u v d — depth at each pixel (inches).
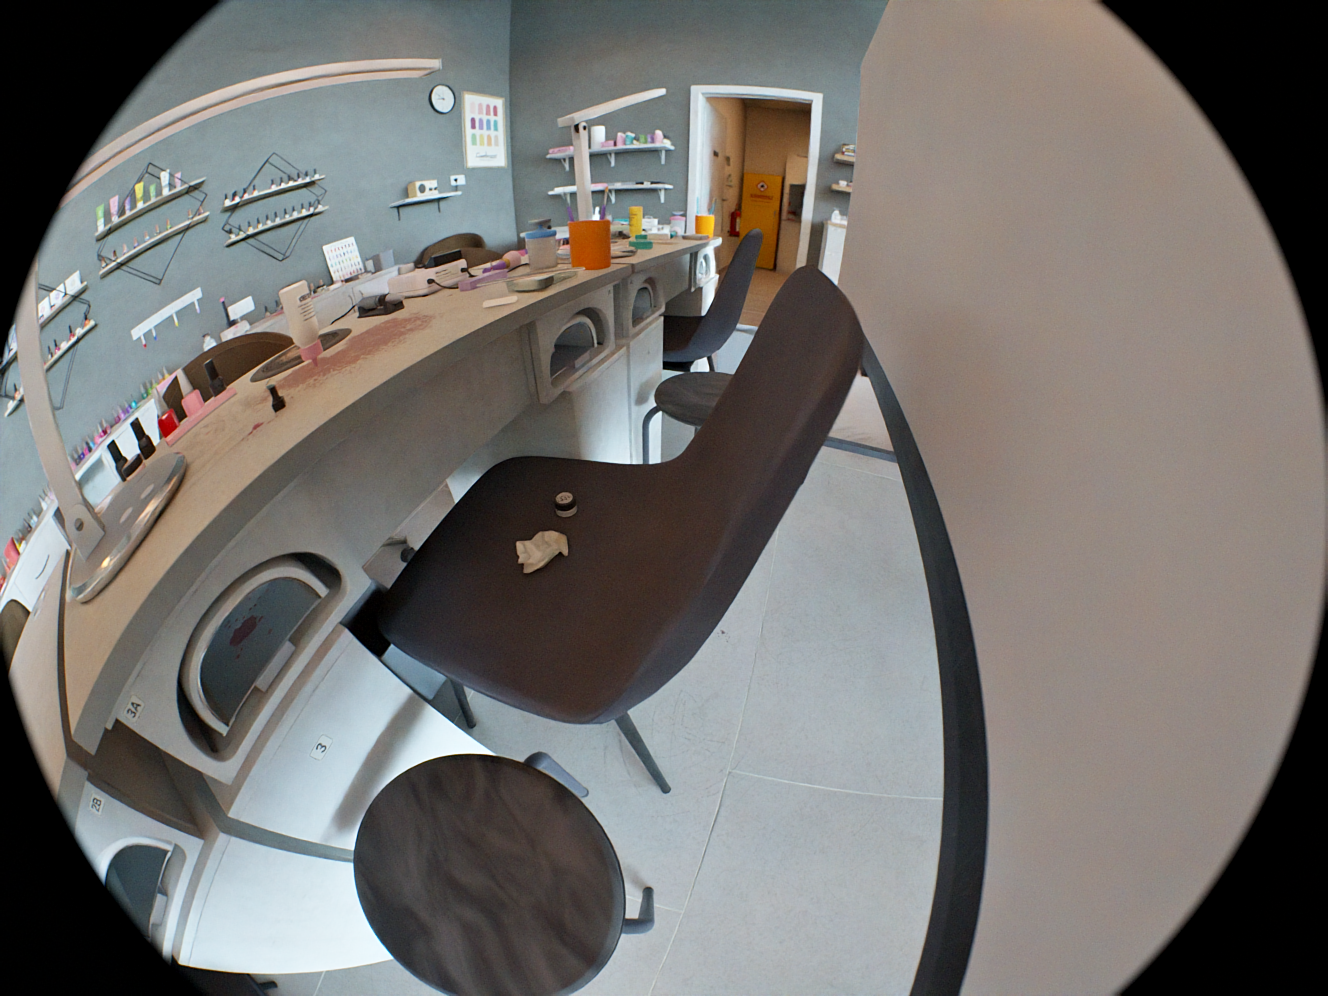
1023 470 6.41
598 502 26.05
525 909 9.37
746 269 40.28
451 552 22.31
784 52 64.18
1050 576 5.00
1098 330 3.78
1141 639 2.48
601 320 31.36
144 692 3.82
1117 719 2.43
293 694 9.90
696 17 60.58
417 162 76.34
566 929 8.92
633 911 19.63
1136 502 3.06
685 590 15.63
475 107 81.75
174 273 28.20
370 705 13.76
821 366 6.60
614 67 79.59
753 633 39.04
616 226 52.44
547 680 16.40
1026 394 6.39
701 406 36.89
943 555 10.05
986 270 7.86
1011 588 6.18
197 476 7.86
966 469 9.12
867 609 40.80
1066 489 4.89
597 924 9.22
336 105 41.69
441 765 13.54
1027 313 6.12
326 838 9.86
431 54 53.40
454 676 16.56
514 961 7.49
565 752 29.65
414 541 47.27
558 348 31.38
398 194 76.77
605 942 8.65
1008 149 5.06
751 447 15.28
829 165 87.92
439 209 93.20
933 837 21.56
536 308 19.38
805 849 22.99
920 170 12.02
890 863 20.71
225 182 28.73
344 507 13.41
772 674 35.53
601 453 34.84
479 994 5.91
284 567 10.55
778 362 14.64
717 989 14.12
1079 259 3.87
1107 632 3.23
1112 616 3.21
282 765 8.62
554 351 30.74
